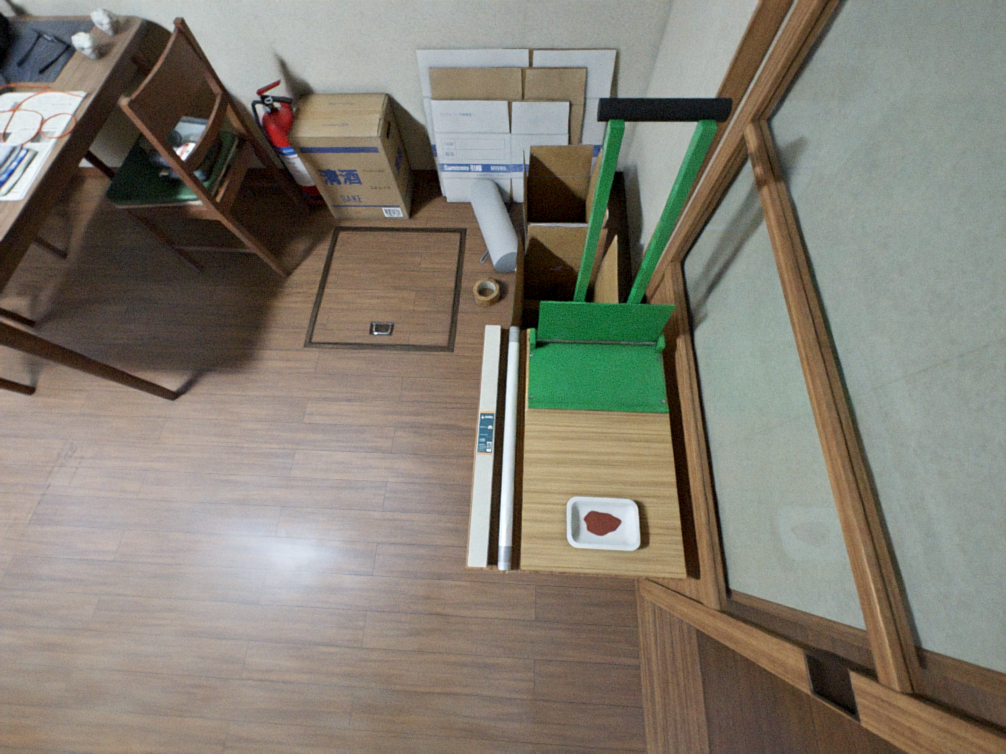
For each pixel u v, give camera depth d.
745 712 1.170
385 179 1.685
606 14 1.318
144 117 1.110
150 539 1.400
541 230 1.325
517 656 1.238
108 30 1.297
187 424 1.554
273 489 1.451
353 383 1.597
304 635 1.277
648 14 1.313
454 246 1.836
